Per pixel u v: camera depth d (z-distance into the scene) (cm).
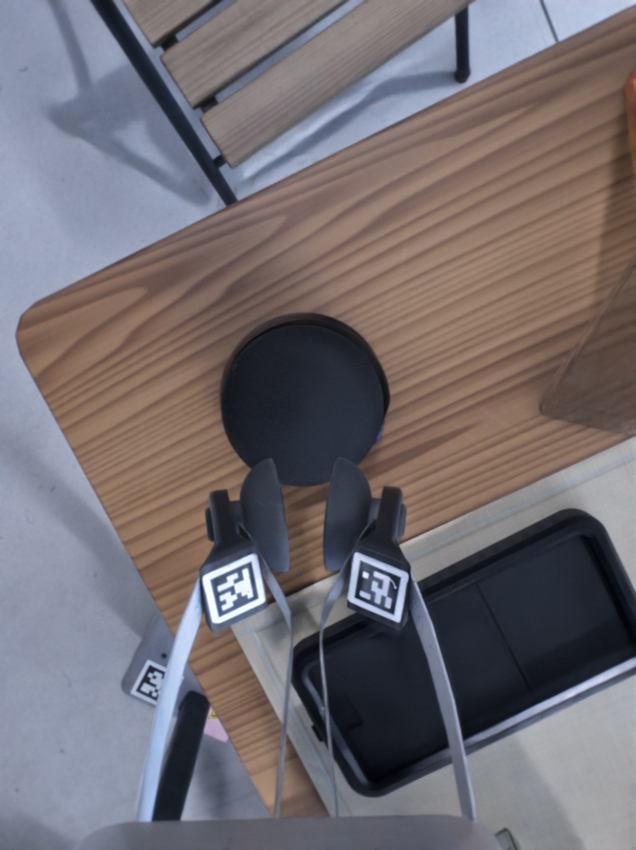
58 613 114.0
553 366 33.7
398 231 32.6
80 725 117.1
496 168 32.2
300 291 33.0
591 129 32.0
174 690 17.5
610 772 37.0
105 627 114.5
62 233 104.7
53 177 103.5
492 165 32.2
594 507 34.8
